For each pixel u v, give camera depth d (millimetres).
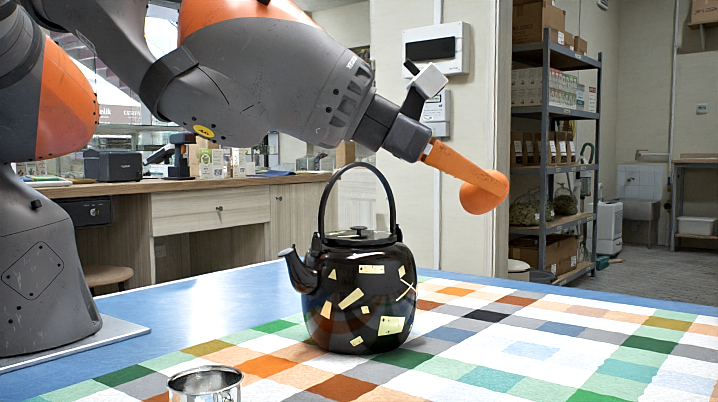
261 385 744
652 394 709
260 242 2685
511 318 1035
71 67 877
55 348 878
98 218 1996
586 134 5750
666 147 6327
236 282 1355
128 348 901
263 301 1180
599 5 5817
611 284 4539
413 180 3104
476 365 809
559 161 4241
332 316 828
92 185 2005
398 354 854
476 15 2817
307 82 548
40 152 902
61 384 762
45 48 822
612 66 6355
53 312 885
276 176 2664
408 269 855
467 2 2840
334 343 841
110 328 976
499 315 1054
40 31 819
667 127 6306
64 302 903
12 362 820
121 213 2300
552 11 3885
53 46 848
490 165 2821
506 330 966
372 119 579
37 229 884
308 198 2856
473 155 2884
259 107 543
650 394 709
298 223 2809
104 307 1143
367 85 568
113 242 2352
